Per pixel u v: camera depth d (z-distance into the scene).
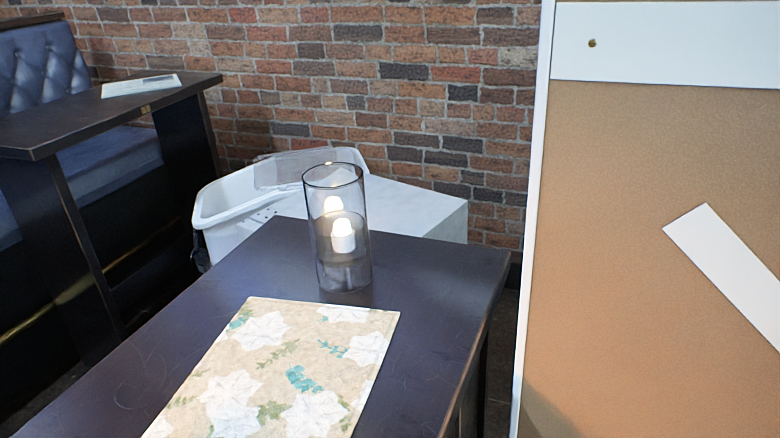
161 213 2.674
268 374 0.678
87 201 2.178
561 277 0.637
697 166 0.519
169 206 2.718
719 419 0.651
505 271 0.873
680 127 0.508
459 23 2.039
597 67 0.507
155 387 0.674
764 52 0.453
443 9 2.036
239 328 0.760
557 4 0.494
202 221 2.034
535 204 0.599
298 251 0.942
